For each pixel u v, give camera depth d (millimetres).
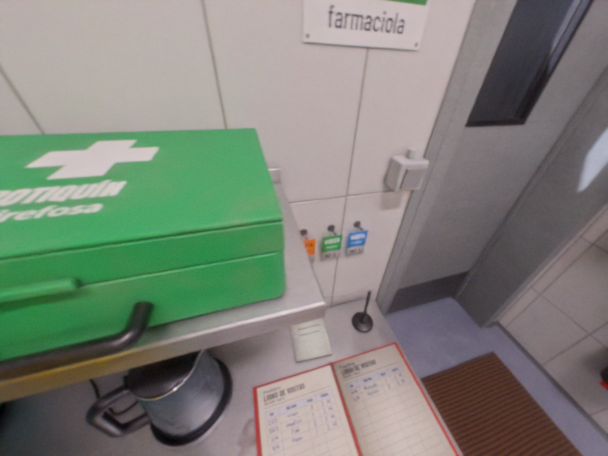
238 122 387
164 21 293
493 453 1070
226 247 185
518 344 1490
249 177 234
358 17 348
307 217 552
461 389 1271
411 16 368
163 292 193
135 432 516
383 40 376
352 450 504
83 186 203
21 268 147
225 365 613
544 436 1128
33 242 146
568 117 980
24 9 256
